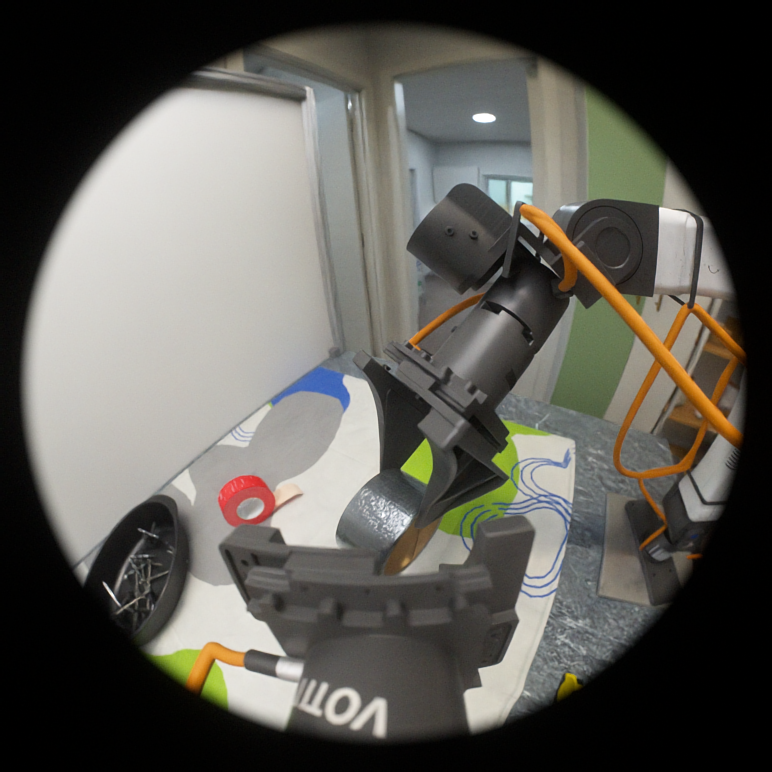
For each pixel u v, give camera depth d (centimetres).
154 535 33.4
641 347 75.9
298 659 6.2
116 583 23.9
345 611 6.4
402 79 86.7
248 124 37.8
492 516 39.1
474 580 6.5
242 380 62.3
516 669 18.2
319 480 48.6
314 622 5.9
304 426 61.5
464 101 189.7
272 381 70.9
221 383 57.1
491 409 14.7
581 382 100.0
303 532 39.4
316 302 77.3
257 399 67.8
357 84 84.2
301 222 63.0
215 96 28.2
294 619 5.9
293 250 64.2
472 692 16.9
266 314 63.5
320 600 6.4
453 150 372.3
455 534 37.5
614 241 9.8
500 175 363.5
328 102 97.3
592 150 50.7
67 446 26.0
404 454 23.6
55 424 23.8
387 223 145.4
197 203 38.3
